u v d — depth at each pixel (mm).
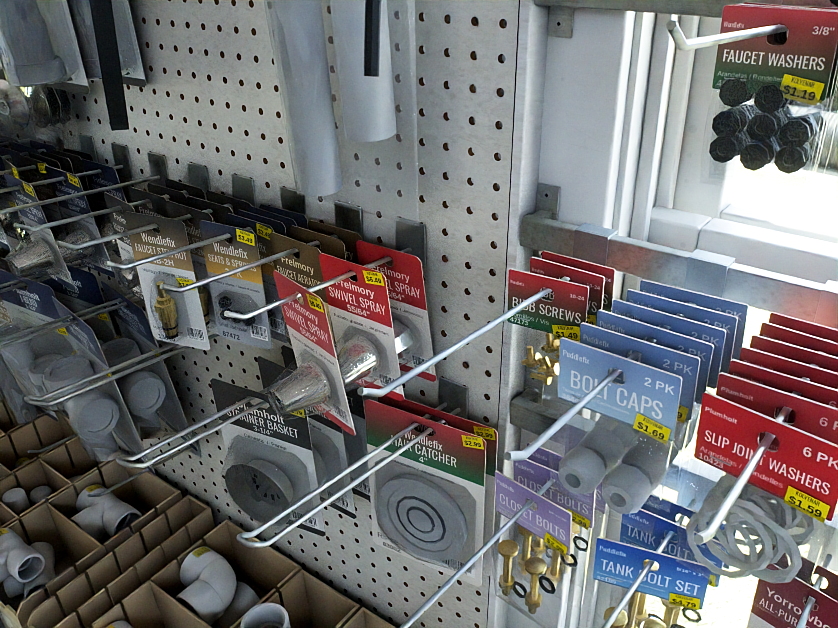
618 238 580
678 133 643
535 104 600
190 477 1163
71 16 799
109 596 1082
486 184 639
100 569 1056
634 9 507
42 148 1032
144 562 1056
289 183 787
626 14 546
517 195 623
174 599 995
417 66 638
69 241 927
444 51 617
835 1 223
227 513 1132
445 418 729
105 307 1042
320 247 762
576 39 574
